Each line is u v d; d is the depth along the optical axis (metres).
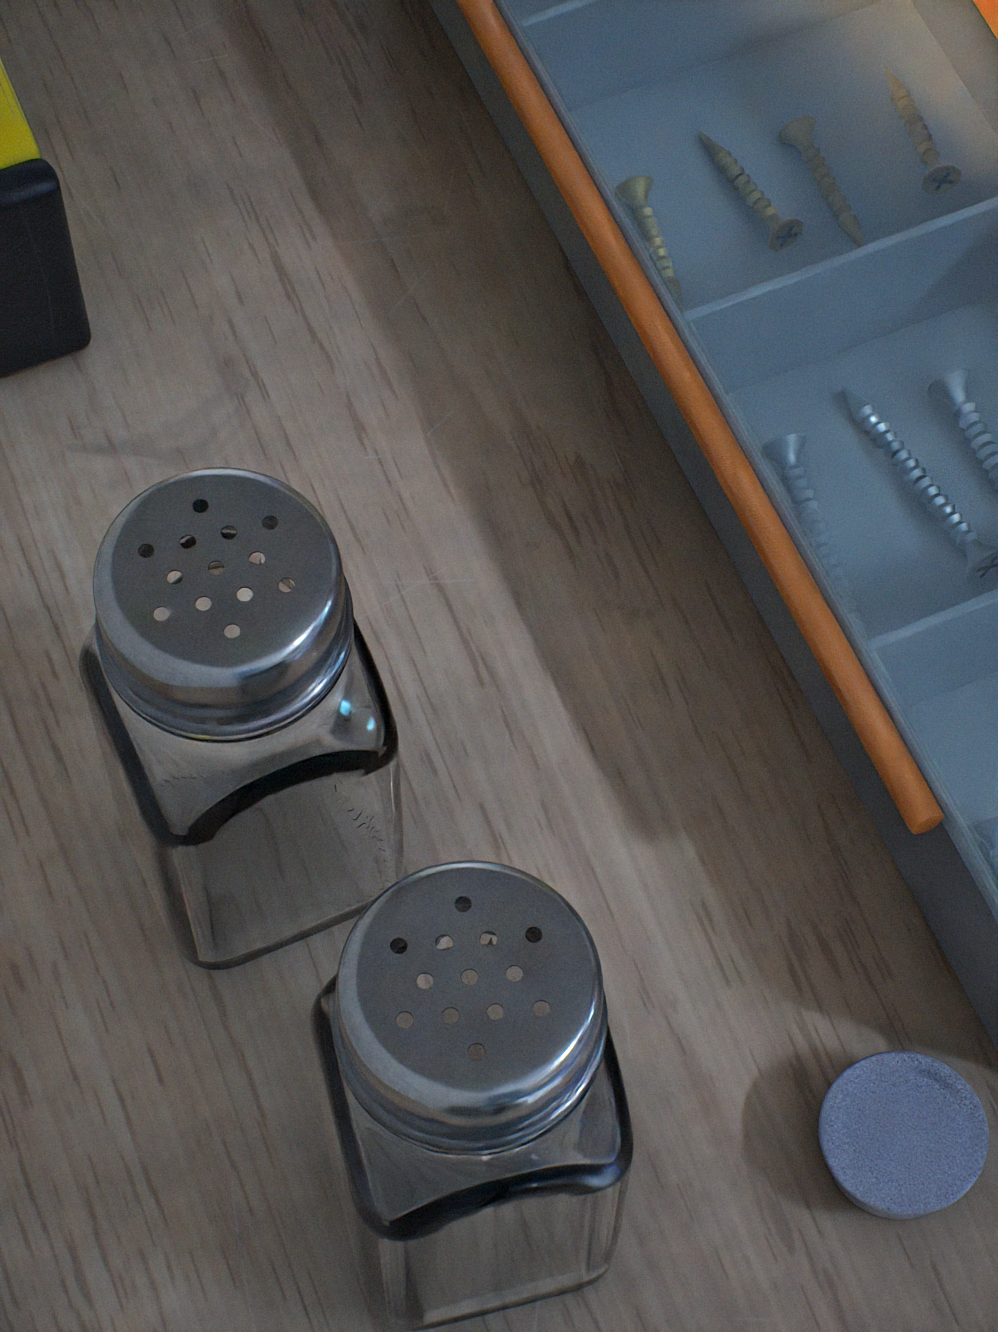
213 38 0.564
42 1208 0.460
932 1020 0.476
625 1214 0.461
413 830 0.490
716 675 0.504
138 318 0.535
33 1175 0.463
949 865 0.458
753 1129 0.467
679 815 0.492
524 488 0.520
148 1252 0.457
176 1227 0.459
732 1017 0.476
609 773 0.495
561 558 0.514
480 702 0.501
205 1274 0.456
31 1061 0.471
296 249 0.542
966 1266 0.458
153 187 0.548
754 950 0.481
